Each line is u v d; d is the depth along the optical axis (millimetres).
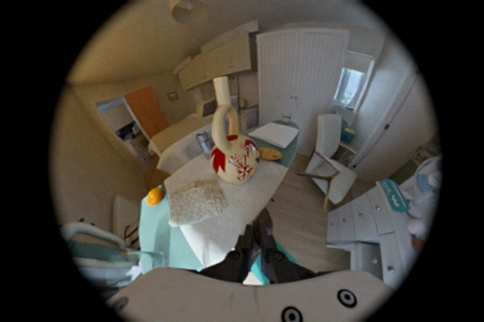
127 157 1210
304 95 958
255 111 1437
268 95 1217
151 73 1273
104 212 221
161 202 242
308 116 1122
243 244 52
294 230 772
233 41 842
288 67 802
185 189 255
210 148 357
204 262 131
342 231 470
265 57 821
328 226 685
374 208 272
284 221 865
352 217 436
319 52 496
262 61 877
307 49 537
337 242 486
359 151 841
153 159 2075
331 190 744
